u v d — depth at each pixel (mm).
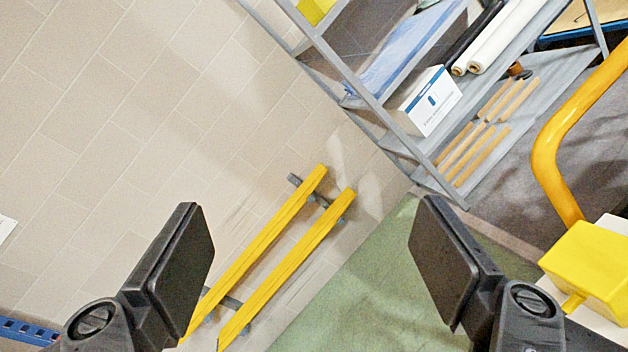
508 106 1596
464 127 1697
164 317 75
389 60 1284
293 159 1637
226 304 1784
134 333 63
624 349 60
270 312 1973
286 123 1553
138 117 1337
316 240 1645
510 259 1202
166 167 1449
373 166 1814
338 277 1968
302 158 1651
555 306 63
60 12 1136
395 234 1805
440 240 88
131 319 67
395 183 1912
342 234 1927
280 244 1808
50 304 1513
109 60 1233
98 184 1385
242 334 1666
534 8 1269
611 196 1073
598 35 1355
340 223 1601
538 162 452
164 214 1527
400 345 1334
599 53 1496
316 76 1493
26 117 1217
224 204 1607
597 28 1339
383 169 1845
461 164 1566
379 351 1396
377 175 1847
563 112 433
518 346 56
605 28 1385
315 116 1588
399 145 1511
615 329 313
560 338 57
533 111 1446
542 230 1178
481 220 1413
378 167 1828
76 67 1208
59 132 1268
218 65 1361
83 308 64
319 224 1686
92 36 1189
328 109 1597
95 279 1538
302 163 1662
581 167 1215
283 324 2047
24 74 1168
